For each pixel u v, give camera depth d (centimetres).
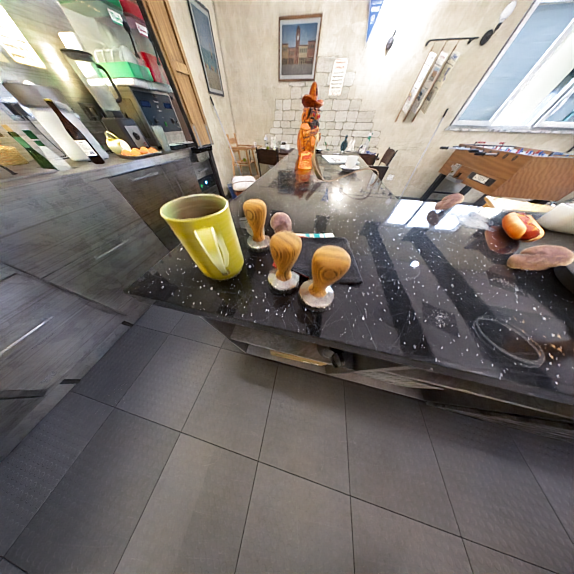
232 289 21.7
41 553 53.6
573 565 53.5
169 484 64.1
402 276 24.0
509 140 207.2
